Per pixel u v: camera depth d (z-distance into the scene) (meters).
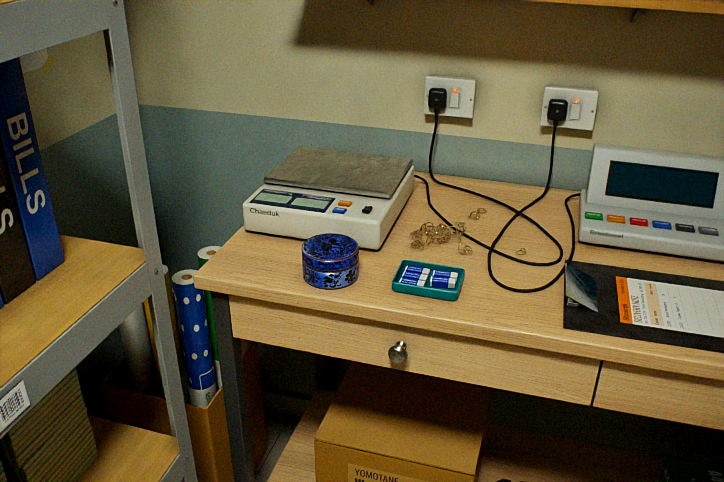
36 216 0.995
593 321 1.068
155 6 1.630
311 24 1.538
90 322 0.956
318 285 1.154
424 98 1.502
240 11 1.573
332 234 1.207
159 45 1.677
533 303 1.119
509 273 1.205
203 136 1.763
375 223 1.232
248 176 1.779
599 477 1.677
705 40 1.314
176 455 1.277
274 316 1.207
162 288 1.135
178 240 1.951
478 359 1.120
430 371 1.161
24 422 1.058
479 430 1.505
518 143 1.525
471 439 1.481
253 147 1.734
